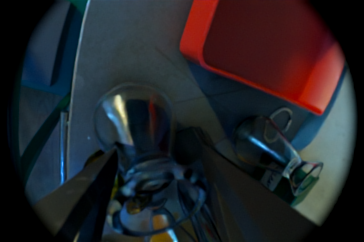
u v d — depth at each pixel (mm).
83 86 124
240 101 199
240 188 52
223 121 204
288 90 224
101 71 124
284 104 241
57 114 479
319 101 214
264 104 221
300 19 173
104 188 63
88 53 114
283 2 153
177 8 123
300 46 194
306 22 179
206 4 97
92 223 54
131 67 132
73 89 122
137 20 117
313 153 283
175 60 144
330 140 259
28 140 796
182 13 127
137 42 125
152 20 121
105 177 64
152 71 140
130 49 125
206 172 77
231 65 166
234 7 137
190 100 170
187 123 183
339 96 251
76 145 143
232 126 215
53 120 441
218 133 210
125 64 129
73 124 134
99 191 58
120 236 237
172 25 129
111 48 119
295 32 179
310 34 191
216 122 200
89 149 150
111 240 234
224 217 59
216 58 155
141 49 128
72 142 140
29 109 735
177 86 156
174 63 145
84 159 153
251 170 294
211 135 207
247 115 217
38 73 504
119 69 129
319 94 214
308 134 298
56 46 493
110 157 69
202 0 105
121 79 133
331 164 250
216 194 66
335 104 258
